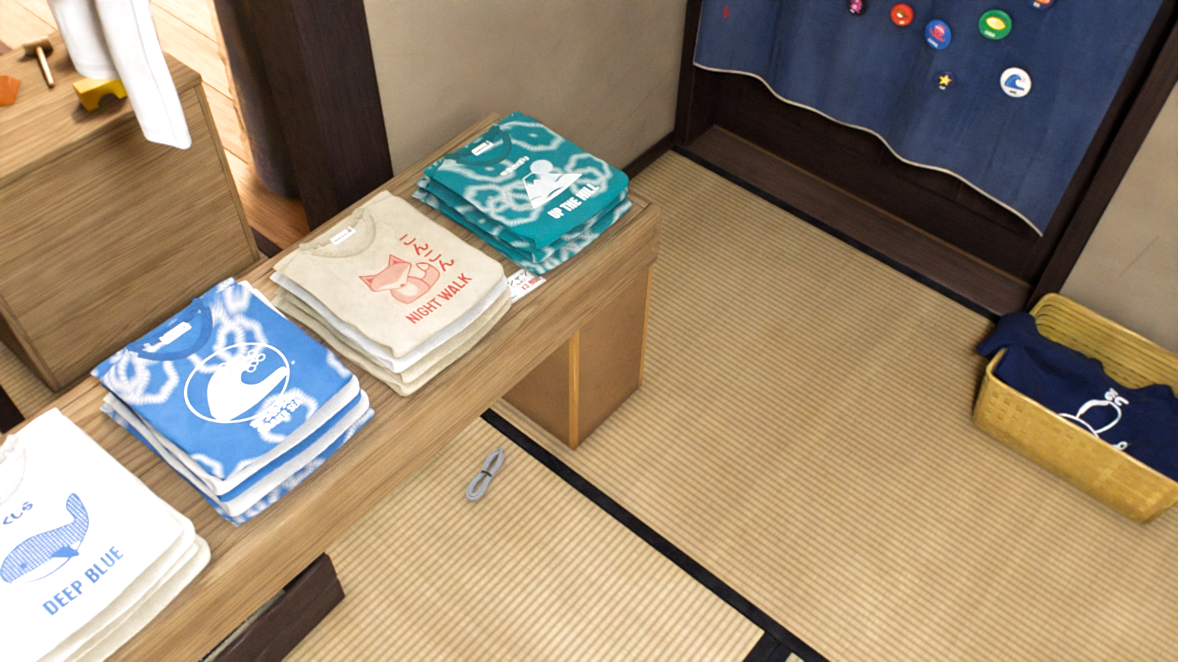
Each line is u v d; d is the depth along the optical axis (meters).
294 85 1.545
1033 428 1.877
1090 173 1.985
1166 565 1.794
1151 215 1.820
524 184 1.616
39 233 1.802
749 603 1.735
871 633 1.703
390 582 1.754
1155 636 1.706
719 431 1.974
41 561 1.142
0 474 1.224
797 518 1.848
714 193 2.440
